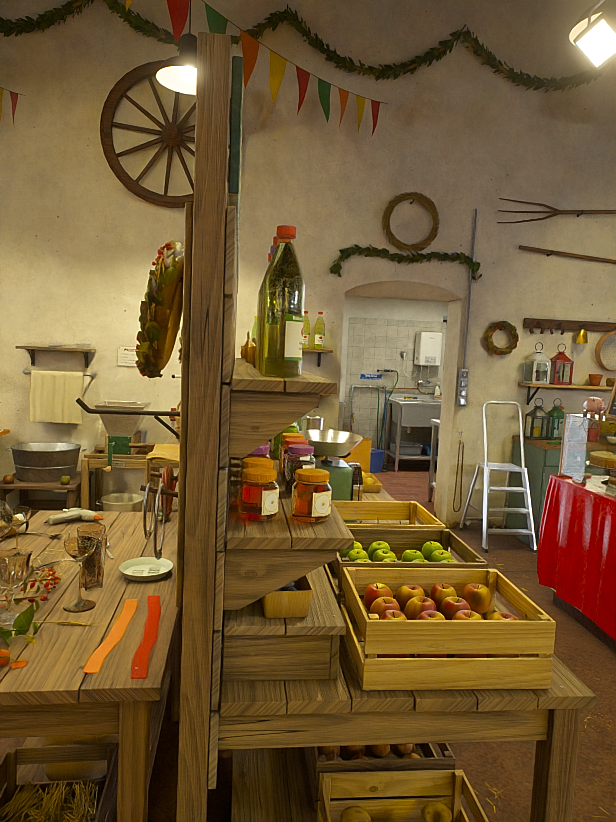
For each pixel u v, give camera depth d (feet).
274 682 4.077
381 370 26.149
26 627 4.421
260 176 15.502
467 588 4.794
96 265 15.253
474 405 16.800
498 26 15.792
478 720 4.102
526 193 16.337
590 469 15.450
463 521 16.871
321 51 15.079
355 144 15.677
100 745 5.594
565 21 15.970
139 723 4.000
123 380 15.632
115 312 15.418
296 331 3.906
